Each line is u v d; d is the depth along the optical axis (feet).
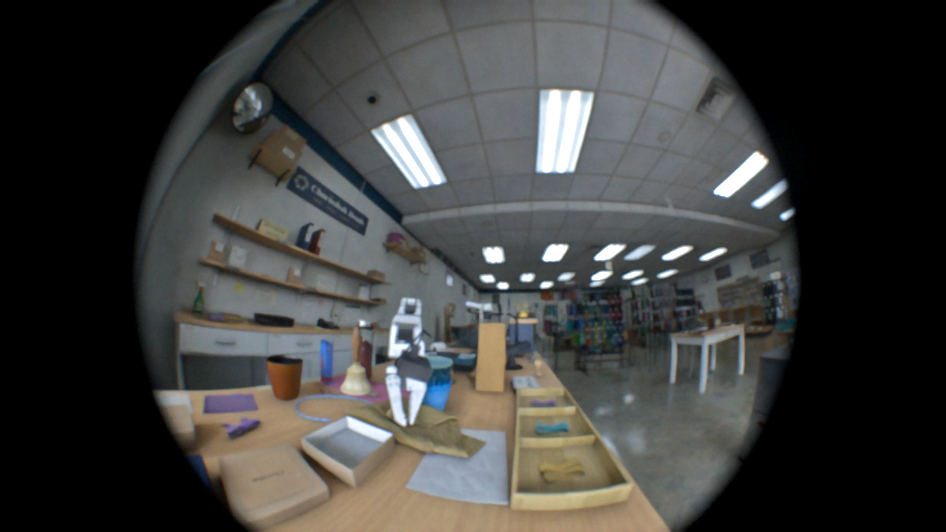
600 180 6.773
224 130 1.376
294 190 4.204
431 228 11.540
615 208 7.865
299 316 4.620
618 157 5.211
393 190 8.658
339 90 3.206
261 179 3.012
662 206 6.977
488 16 1.679
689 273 17.725
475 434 0.772
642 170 5.351
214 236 1.942
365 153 6.048
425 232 12.102
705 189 4.384
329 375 1.123
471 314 29.478
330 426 0.544
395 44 2.278
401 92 3.768
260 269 3.357
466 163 6.985
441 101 4.209
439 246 14.476
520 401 1.174
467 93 3.946
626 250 13.970
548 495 0.288
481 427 0.853
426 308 14.316
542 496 0.290
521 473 0.455
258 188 2.989
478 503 0.330
